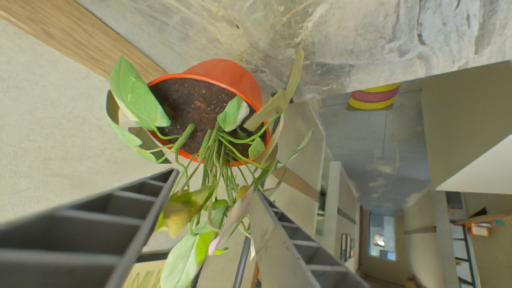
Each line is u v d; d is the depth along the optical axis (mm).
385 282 6587
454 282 2578
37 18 303
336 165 2989
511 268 1323
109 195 53
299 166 1405
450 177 839
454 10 291
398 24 323
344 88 490
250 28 375
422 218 3862
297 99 566
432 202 3187
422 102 1310
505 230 1402
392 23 323
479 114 618
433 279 3137
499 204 1469
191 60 486
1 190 285
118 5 415
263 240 84
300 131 1425
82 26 349
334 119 1870
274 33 377
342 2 306
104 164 393
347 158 2812
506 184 799
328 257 76
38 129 316
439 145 978
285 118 1187
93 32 363
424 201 3704
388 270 6687
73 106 353
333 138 2266
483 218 1351
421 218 3946
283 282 64
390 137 2020
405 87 1330
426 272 3565
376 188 4270
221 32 395
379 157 2577
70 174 349
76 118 356
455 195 3003
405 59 383
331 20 335
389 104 1401
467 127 695
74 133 354
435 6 290
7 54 289
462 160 731
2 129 285
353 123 1881
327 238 2586
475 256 1822
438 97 998
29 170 308
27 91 306
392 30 334
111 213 55
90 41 359
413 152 2265
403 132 1885
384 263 6826
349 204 4136
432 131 1091
